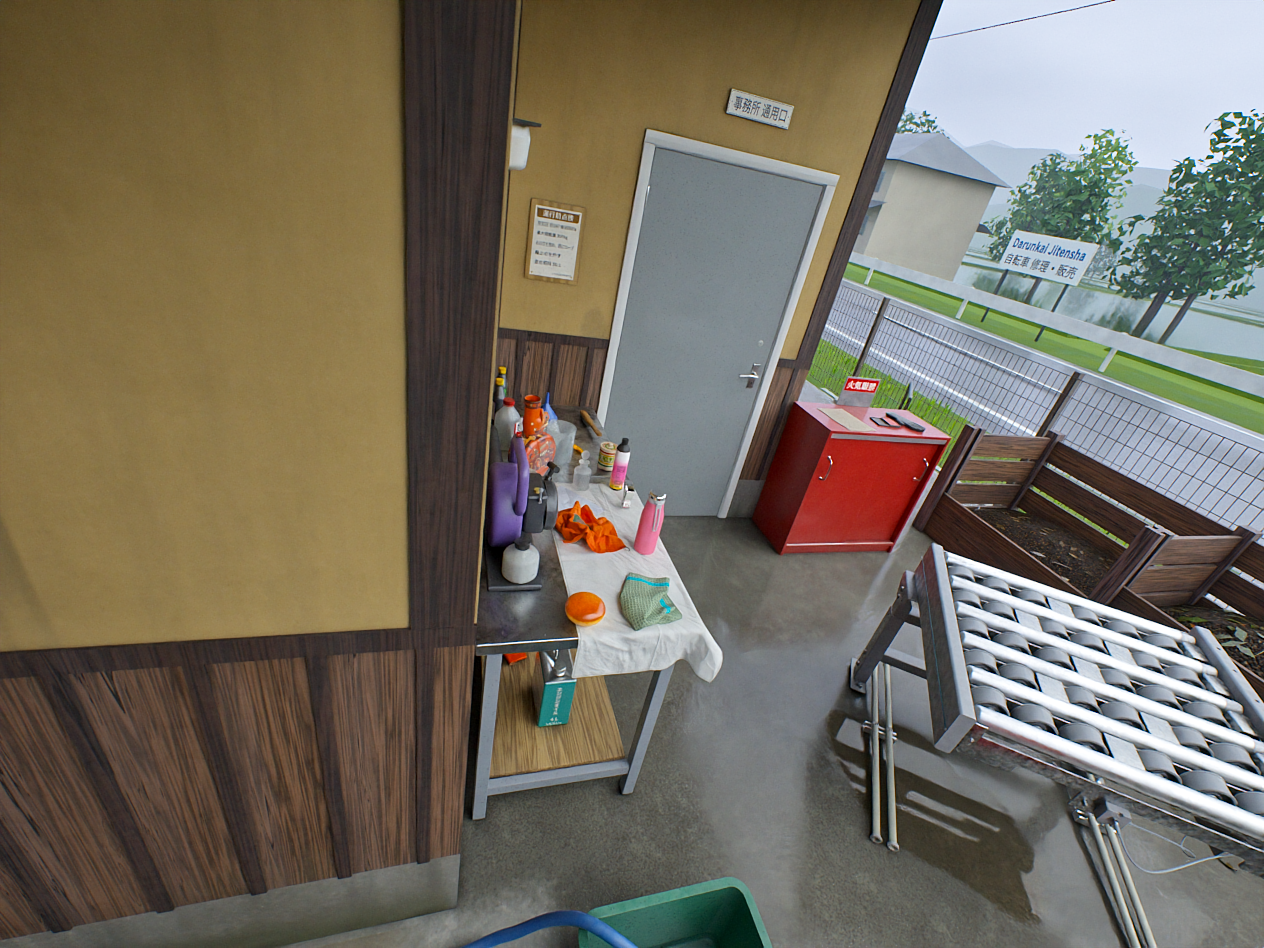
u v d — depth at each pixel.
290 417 0.741
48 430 0.673
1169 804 1.554
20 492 0.701
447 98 0.602
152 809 1.053
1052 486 3.978
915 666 2.462
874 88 2.550
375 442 0.790
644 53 2.247
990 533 3.574
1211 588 3.144
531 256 2.531
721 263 2.796
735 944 1.492
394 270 0.682
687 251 2.718
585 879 1.692
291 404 0.732
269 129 0.581
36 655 0.816
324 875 1.315
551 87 2.225
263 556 0.837
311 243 0.644
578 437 2.420
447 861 1.427
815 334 3.152
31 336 0.620
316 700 1.010
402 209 0.650
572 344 2.802
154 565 0.799
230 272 0.638
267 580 0.861
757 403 3.290
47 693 0.862
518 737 1.855
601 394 2.984
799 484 3.272
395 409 0.773
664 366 3.014
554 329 2.744
